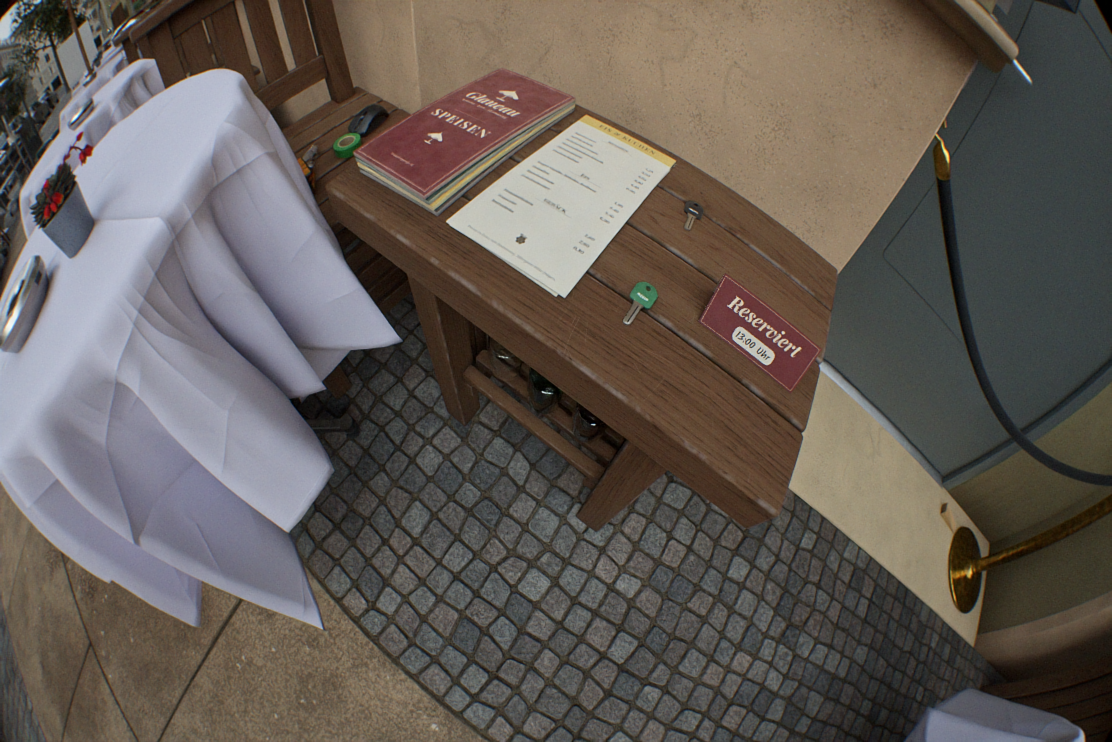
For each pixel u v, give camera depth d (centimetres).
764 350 36.5
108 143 30.2
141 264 20.8
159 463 32.1
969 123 41.4
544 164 46.9
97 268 19.5
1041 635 40.2
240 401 34.2
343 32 77.1
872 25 25.8
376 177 43.5
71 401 16.5
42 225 14.0
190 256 27.8
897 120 31.6
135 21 57.0
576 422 75.7
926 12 19.2
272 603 47.9
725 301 36.8
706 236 44.7
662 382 35.7
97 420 20.9
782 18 33.3
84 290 18.4
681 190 48.1
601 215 43.7
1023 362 56.0
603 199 44.9
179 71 42.6
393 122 76.3
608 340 37.0
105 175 26.1
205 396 29.8
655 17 43.6
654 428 34.6
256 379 38.6
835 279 45.3
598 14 47.7
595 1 46.2
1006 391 64.6
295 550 58.9
